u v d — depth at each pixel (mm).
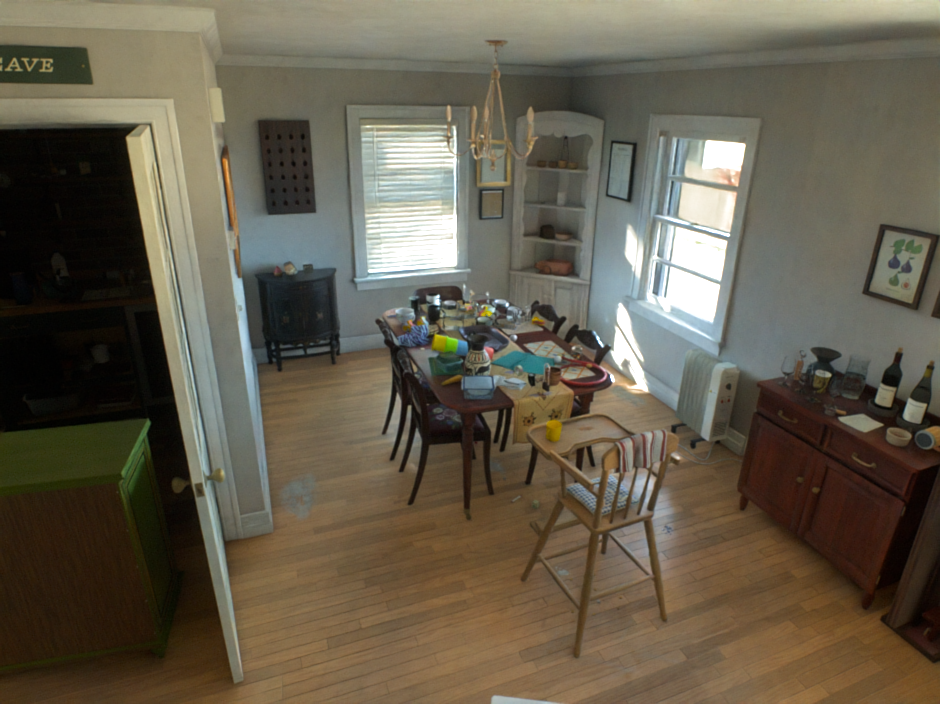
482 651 2432
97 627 2196
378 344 5424
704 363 3792
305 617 2577
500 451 3839
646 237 4519
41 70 2069
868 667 2370
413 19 2395
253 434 2879
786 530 3162
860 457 2560
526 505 3337
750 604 2681
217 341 2657
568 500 2475
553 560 2933
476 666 2366
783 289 3395
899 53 2610
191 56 2236
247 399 2805
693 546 3039
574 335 3651
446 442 3216
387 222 5094
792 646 2467
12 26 2009
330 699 2218
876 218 2829
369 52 3980
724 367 3620
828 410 2745
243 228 4669
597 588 2765
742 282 3679
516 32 2765
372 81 4626
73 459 2064
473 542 3047
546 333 3754
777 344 3482
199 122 2325
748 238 3591
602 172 4963
